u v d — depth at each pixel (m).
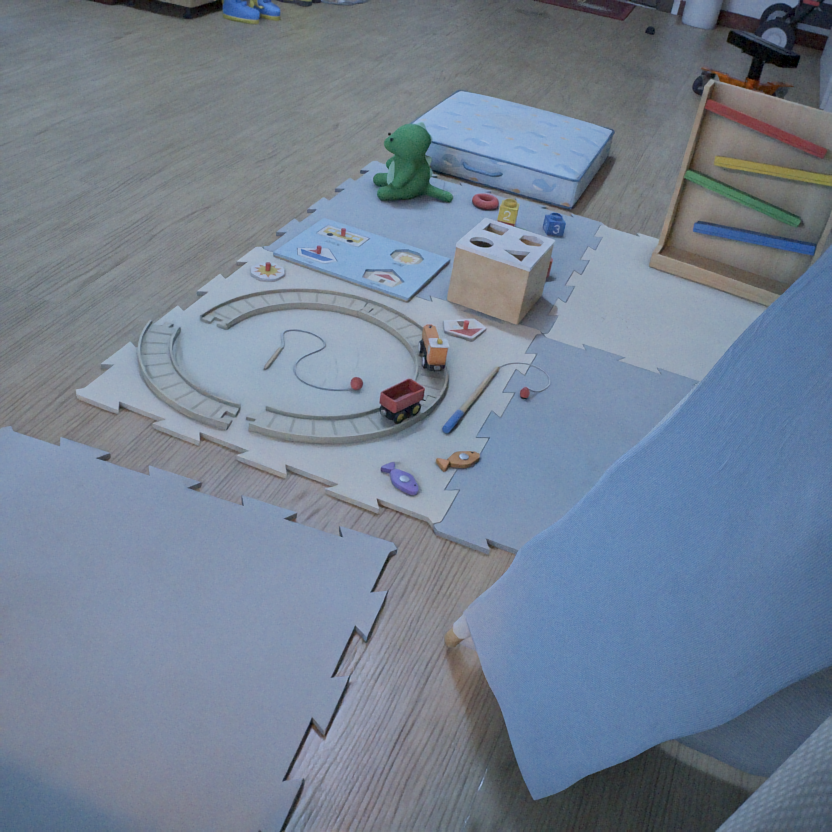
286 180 2.228
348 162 2.374
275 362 1.575
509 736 0.996
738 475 0.639
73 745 0.948
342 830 0.927
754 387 0.609
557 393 1.616
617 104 3.149
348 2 3.828
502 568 1.266
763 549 0.592
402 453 1.423
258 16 3.366
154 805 0.908
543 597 0.890
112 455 1.342
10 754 0.929
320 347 1.631
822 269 0.539
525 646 0.934
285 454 1.383
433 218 2.137
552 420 1.548
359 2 3.849
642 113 3.105
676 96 3.351
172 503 1.265
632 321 1.867
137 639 1.072
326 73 2.978
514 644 0.955
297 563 1.208
